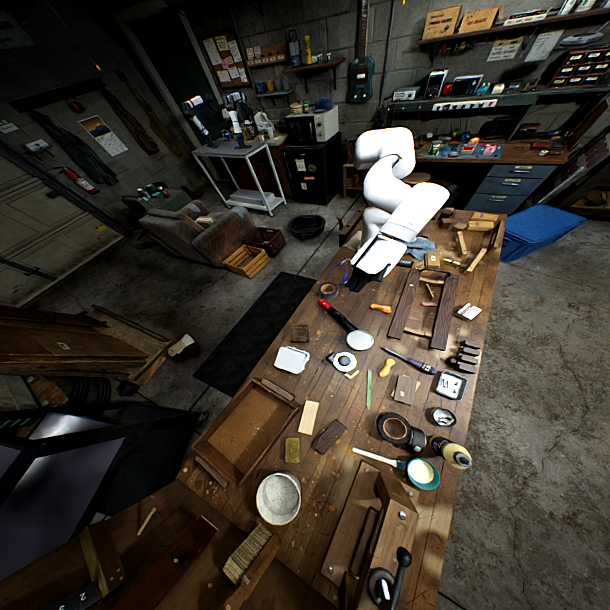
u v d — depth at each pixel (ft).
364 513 1.816
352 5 5.277
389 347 2.700
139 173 10.261
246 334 6.233
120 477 4.089
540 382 4.442
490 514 3.481
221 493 2.099
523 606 2.943
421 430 2.071
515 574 3.106
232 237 7.271
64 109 7.625
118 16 7.266
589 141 5.890
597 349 4.637
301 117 6.938
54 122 7.560
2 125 6.736
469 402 2.227
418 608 1.541
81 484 2.878
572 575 3.028
